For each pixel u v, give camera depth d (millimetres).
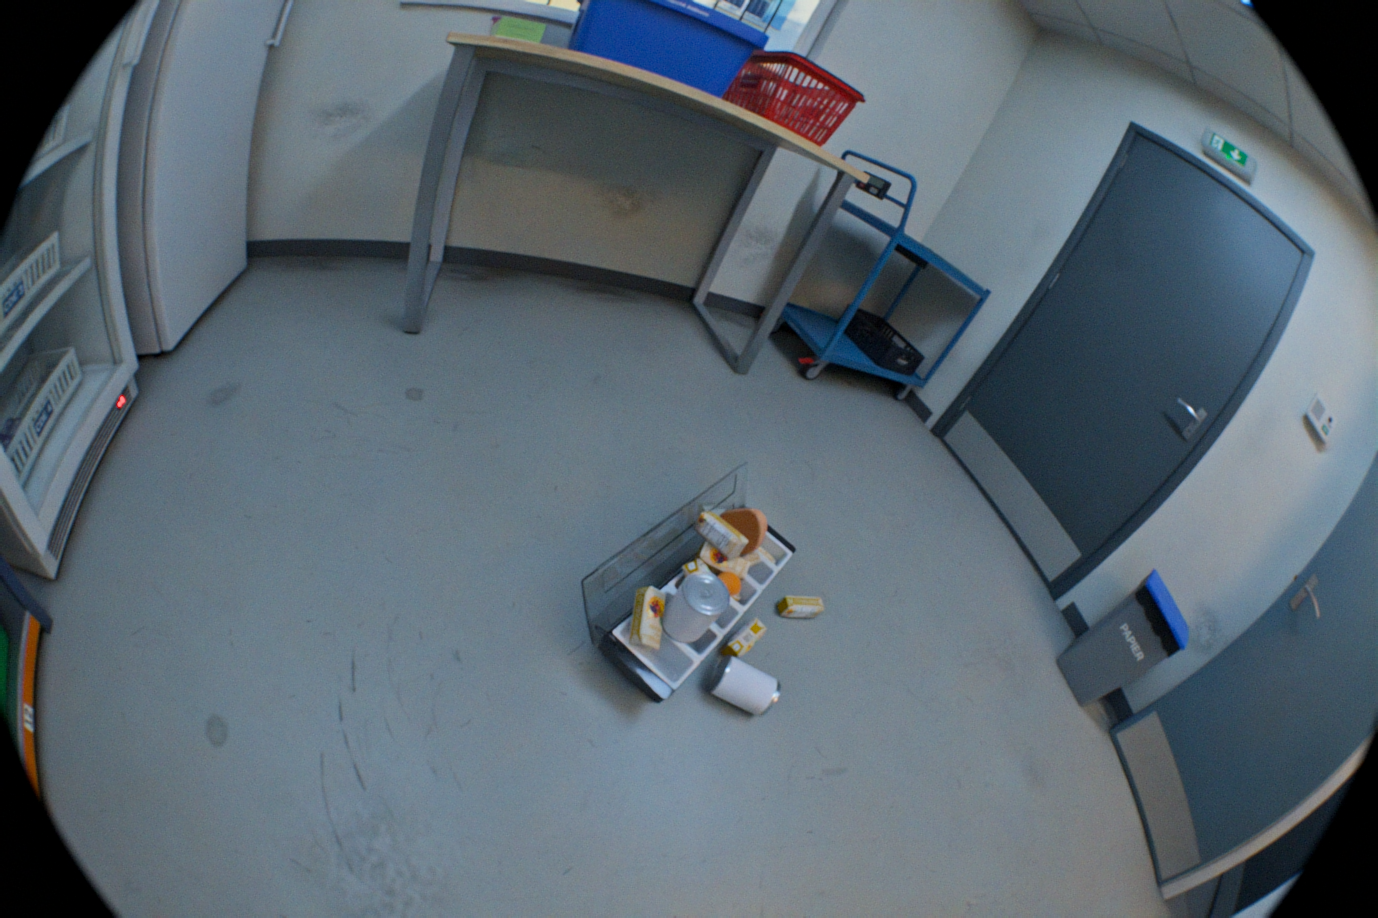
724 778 678
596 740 655
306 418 828
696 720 746
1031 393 1720
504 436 1059
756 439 1475
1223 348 844
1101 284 1337
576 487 1037
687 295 2109
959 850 652
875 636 1051
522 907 407
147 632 343
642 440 1250
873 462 1695
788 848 604
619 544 971
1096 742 1018
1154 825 686
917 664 1030
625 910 454
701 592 704
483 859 442
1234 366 806
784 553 1011
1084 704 1109
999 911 522
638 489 1111
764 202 1840
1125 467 1309
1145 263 1116
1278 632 486
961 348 2055
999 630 1262
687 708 758
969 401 2028
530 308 1545
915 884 579
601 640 696
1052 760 911
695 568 818
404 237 1433
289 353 927
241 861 224
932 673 1024
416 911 333
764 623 963
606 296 1846
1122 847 664
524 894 424
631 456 1186
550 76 1127
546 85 1192
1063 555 1553
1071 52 1019
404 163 1211
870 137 1669
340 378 956
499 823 495
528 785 558
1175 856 500
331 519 711
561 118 1314
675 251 1918
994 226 1790
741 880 540
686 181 1672
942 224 2075
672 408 1416
